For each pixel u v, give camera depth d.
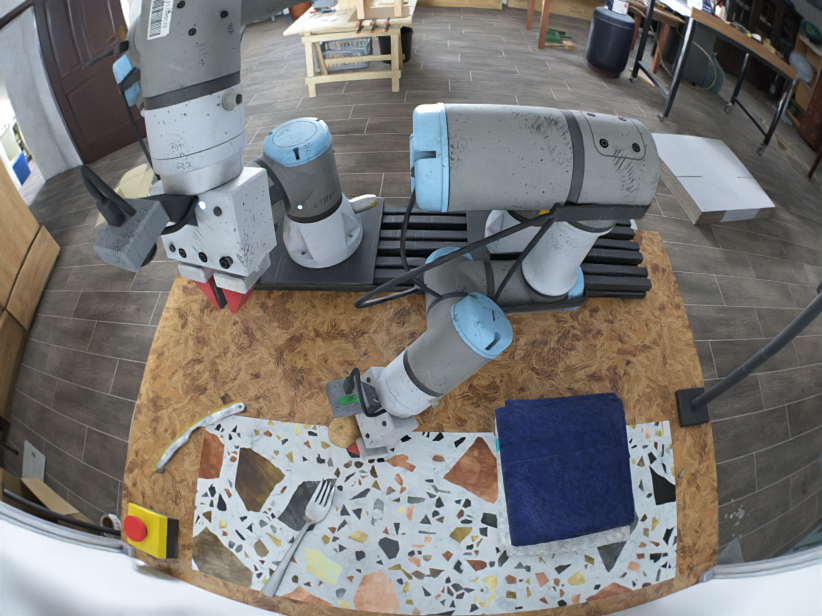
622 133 0.224
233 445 0.493
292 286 0.619
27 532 0.156
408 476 0.478
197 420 0.500
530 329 0.589
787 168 2.168
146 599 0.229
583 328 0.588
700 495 0.431
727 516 0.945
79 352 1.321
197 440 0.494
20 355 1.263
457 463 0.487
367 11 1.976
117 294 1.493
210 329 0.593
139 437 0.487
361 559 0.418
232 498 0.452
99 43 1.370
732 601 0.206
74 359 1.299
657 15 2.170
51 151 2.021
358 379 0.367
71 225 1.816
